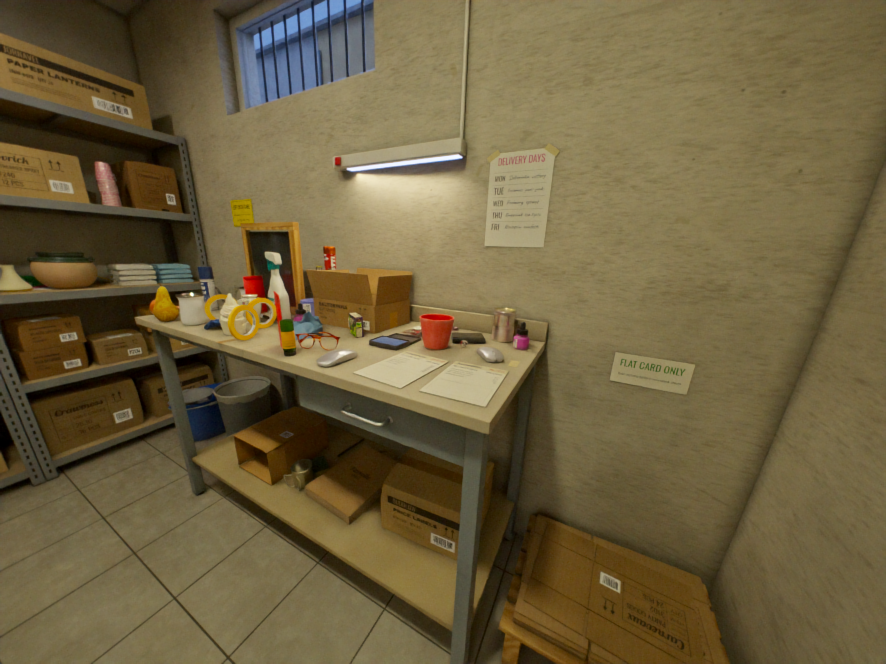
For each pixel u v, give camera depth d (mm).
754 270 766
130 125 1540
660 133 787
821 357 708
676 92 754
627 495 1053
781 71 666
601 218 894
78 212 1630
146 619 952
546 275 1005
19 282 1364
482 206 1049
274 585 1069
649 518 1036
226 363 2161
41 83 1300
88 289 1507
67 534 1217
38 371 1432
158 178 1727
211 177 1727
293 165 1411
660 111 777
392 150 1103
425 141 1088
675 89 754
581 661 775
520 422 1109
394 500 1009
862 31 602
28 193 1336
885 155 627
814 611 602
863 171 646
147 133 1602
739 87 702
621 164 841
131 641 896
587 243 927
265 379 1886
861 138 636
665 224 828
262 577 1094
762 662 711
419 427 660
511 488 1197
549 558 988
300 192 1431
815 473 665
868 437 559
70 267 1461
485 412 559
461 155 1018
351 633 943
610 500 1086
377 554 977
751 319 791
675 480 970
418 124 1085
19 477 1401
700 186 776
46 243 1628
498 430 1235
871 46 602
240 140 1540
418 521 988
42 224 1605
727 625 870
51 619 938
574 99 855
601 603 862
